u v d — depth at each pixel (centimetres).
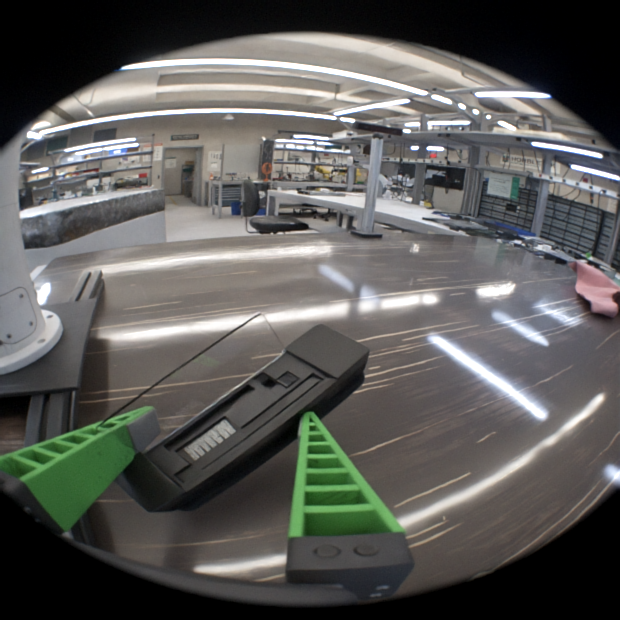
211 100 546.6
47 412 16.9
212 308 38.6
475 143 178.6
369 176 74.5
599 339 36.0
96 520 11.5
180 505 11.5
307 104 627.0
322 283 48.1
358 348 15.2
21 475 6.2
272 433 13.0
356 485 7.3
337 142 315.8
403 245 76.6
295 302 41.4
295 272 52.2
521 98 304.1
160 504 10.1
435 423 22.3
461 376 28.1
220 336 32.8
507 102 339.6
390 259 63.2
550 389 25.7
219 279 47.8
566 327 39.2
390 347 32.5
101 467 9.1
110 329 32.5
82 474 7.8
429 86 398.4
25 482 5.0
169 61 173.1
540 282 59.4
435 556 11.0
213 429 13.1
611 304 42.3
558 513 12.1
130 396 23.1
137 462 11.5
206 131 657.0
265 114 675.5
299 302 41.4
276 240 73.0
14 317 19.0
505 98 320.5
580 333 37.6
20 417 18.0
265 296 42.7
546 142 114.5
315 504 7.1
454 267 62.0
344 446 20.2
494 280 56.6
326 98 552.5
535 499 14.0
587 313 45.3
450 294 47.4
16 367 18.8
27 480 5.1
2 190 13.7
